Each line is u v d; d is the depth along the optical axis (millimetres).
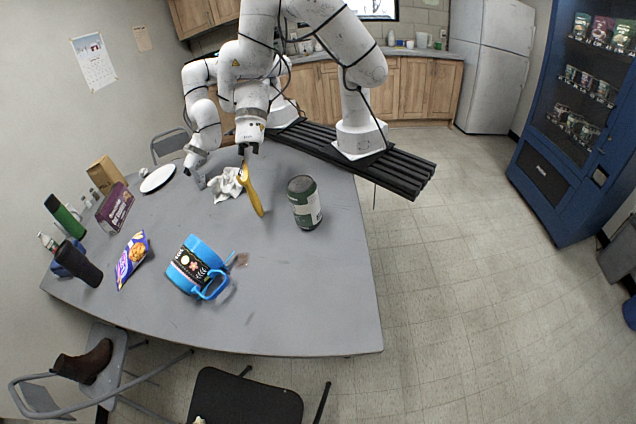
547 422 332
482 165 1683
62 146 649
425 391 690
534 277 895
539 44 1035
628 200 513
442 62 1647
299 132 773
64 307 585
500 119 1856
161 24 1313
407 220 1382
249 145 476
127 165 1232
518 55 1258
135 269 469
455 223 1298
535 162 1097
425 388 700
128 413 603
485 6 1012
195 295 403
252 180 663
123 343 555
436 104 2007
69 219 543
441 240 1229
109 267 483
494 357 695
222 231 526
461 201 1422
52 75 453
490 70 1471
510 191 1407
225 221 550
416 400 671
